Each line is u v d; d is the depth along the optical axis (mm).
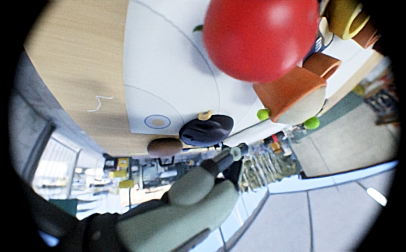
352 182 811
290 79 61
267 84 83
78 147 1231
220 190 51
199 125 163
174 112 133
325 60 63
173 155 215
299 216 1087
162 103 111
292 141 1625
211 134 169
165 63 70
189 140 180
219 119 165
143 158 3028
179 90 101
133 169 2669
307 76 51
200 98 122
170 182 4805
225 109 162
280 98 70
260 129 257
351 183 815
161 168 3218
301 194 1714
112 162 1871
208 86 107
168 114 133
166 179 4806
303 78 53
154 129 158
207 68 85
